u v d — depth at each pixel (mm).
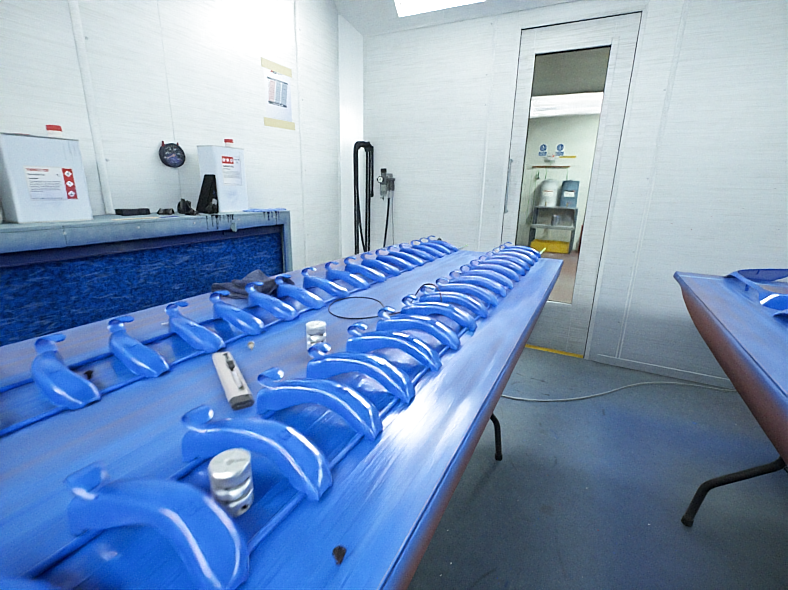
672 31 1923
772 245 1933
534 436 1687
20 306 1158
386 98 2689
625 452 1598
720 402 1999
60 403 492
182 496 310
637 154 2103
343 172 2865
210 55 1831
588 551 1156
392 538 328
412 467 411
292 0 2224
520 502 1331
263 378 493
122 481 327
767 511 1318
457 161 2562
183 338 676
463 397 550
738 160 1919
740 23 1806
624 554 1149
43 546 313
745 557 1149
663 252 2151
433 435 464
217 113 1907
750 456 1593
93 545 315
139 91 1582
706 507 1329
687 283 1275
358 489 379
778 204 1889
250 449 393
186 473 390
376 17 2523
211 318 820
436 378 603
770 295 1041
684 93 1955
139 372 577
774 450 1634
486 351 707
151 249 1479
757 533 1232
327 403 475
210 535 290
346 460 419
